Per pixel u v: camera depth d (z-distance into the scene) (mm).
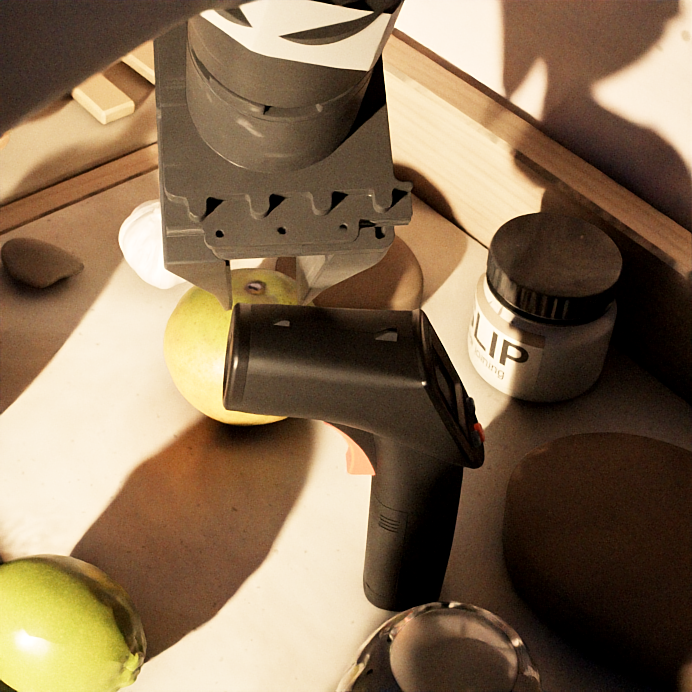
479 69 744
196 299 610
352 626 550
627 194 670
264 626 548
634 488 578
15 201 759
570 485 578
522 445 632
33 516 584
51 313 684
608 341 645
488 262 631
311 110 368
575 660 542
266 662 535
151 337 674
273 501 599
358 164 418
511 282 613
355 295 677
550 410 650
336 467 616
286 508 596
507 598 565
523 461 592
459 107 721
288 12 310
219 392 596
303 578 568
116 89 826
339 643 544
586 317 621
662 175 664
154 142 807
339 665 536
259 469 613
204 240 415
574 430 641
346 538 585
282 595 560
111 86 829
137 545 576
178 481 605
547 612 550
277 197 418
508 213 717
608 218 657
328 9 313
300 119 370
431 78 742
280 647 541
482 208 734
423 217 760
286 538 584
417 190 776
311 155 406
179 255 430
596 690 531
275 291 611
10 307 686
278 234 416
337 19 316
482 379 664
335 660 537
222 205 416
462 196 744
